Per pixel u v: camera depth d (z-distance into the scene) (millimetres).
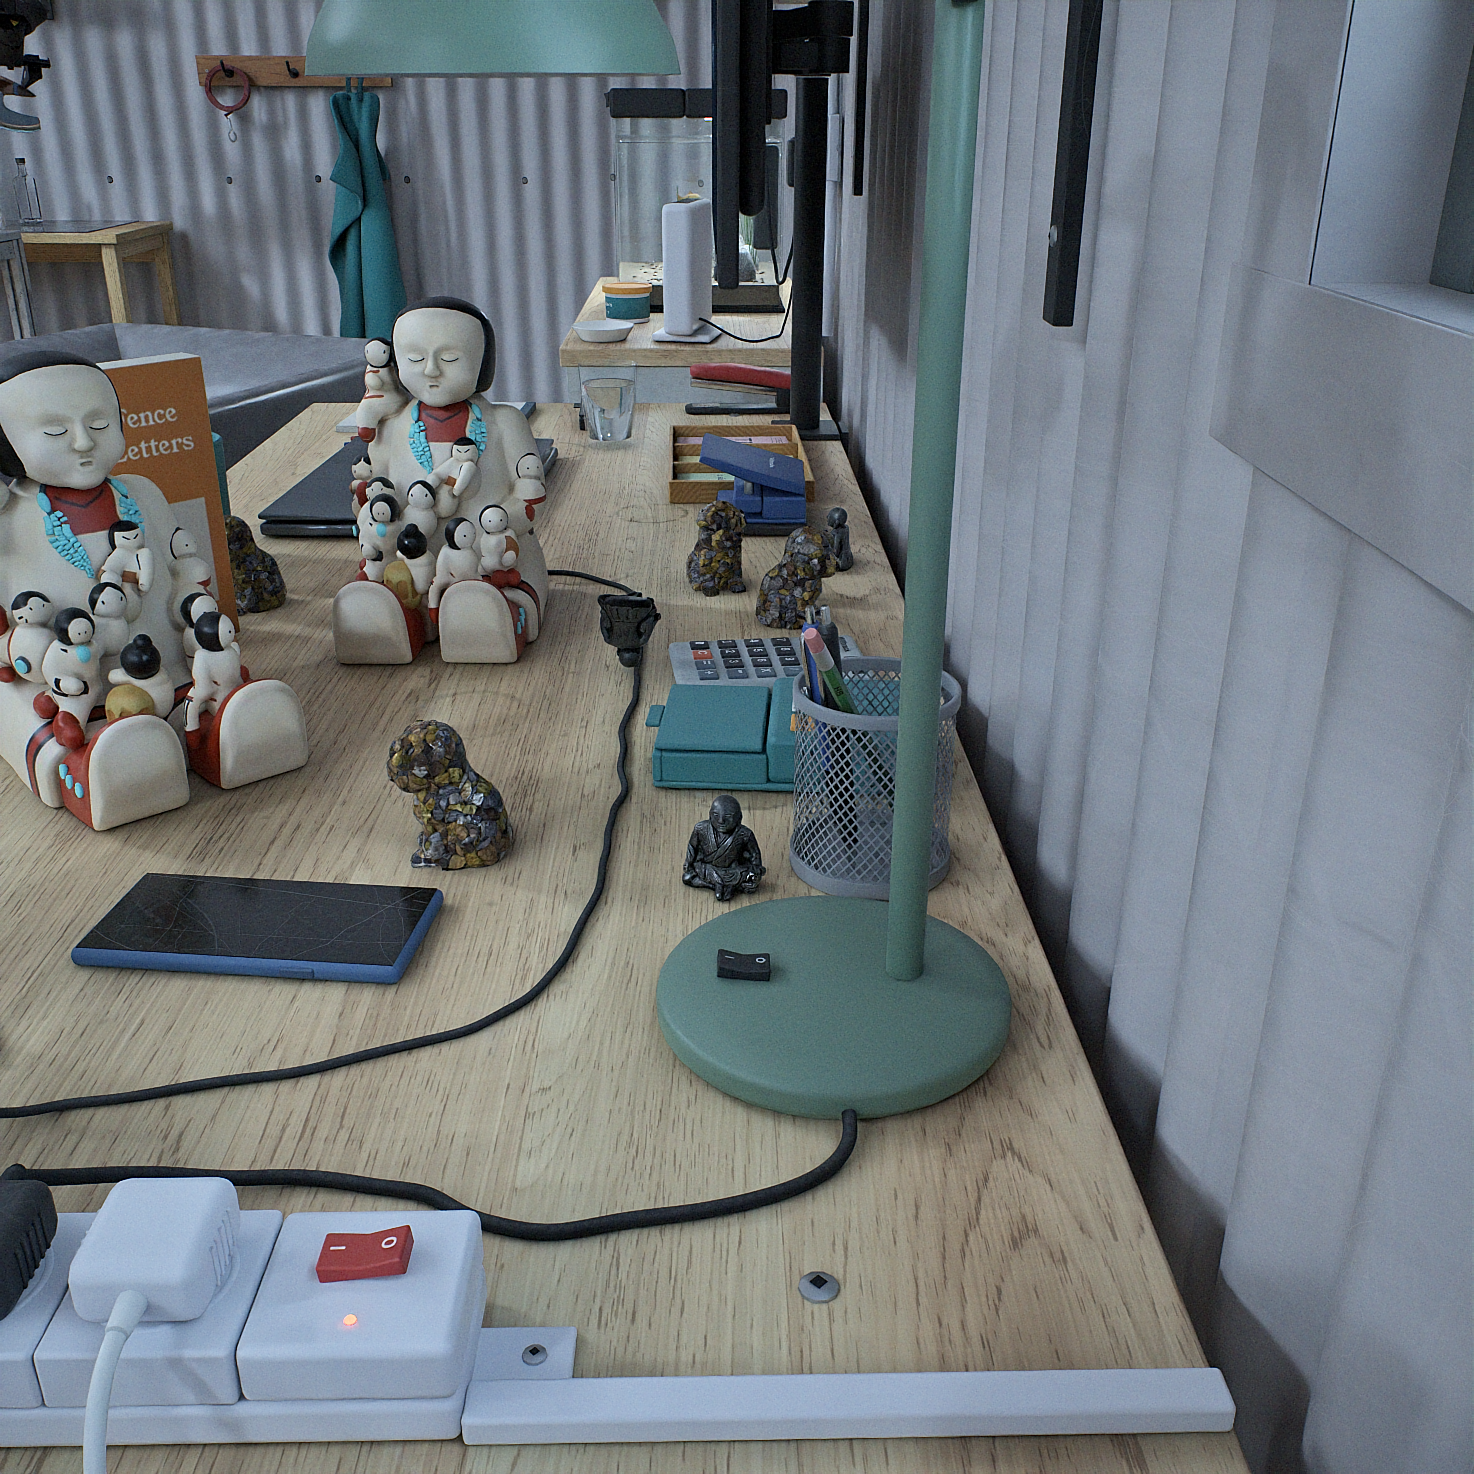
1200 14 536
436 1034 599
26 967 651
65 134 3684
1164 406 590
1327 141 408
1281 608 467
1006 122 897
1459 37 398
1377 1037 422
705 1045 570
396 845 759
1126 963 623
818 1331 461
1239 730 492
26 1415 413
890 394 1425
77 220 3720
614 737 887
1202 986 532
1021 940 675
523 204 3783
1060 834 759
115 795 755
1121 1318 466
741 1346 455
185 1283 405
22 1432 415
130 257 3765
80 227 3524
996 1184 524
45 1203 434
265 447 1614
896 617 1094
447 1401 416
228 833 770
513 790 819
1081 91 648
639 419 1762
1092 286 667
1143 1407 422
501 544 1029
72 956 649
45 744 791
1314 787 426
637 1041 602
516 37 414
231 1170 515
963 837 769
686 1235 500
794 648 998
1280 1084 459
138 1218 421
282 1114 558
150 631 848
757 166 1117
